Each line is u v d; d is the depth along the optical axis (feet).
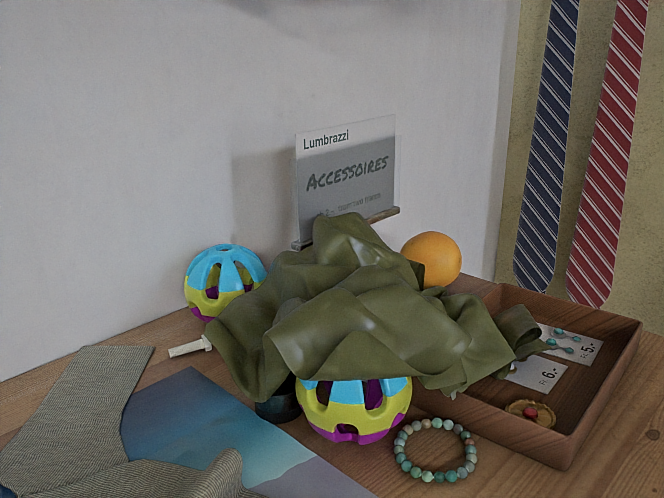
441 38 2.793
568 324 1.851
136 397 1.543
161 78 1.773
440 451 1.347
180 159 1.896
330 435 1.286
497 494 1.221
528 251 3.417
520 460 1.314
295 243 1.844
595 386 1.550
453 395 1.390
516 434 1.319
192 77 1.852
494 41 3.163
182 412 1.481
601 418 1.446
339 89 2.362
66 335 1.751
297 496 1.218
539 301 1.893
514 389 1.545
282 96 2.149
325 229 1.691
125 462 1.298
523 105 3.438
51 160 1.591
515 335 1.570
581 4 3.054
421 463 1.311
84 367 1.661
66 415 1.459
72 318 1.753
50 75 1.532
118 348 1.757
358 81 2.434
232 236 2.141
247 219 2.174
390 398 1.257
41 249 1.631
